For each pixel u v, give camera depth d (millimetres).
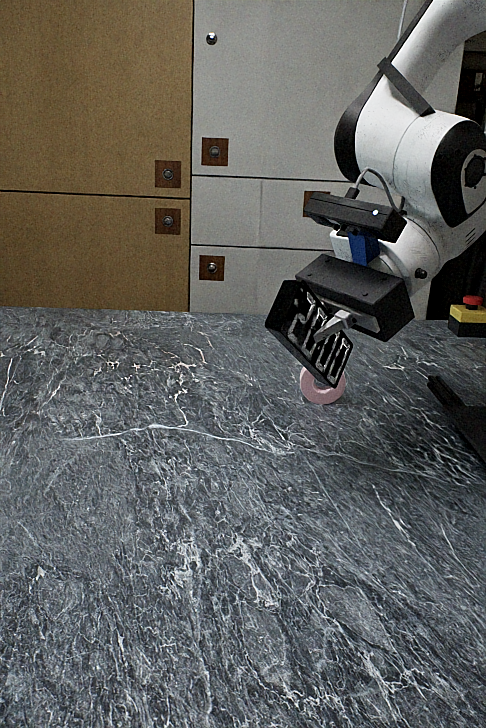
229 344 1272
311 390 998
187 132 1659
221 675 496
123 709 464
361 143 728
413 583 609
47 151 1678
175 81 1619
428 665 514
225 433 895
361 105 736
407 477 799
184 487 756
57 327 1333
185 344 1261
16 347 1203
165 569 613
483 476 810
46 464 793
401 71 732
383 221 642
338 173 1688
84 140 1668
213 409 971
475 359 1246
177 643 525
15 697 470
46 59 1606
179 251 1760
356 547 658
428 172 671
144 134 1662
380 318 678
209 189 1705
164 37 1587
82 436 869
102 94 1631
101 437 869
